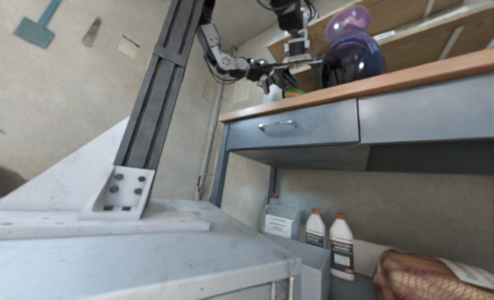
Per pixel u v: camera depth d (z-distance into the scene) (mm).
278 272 152
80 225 165
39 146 783
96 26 980
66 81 868
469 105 294
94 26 972
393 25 886
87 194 225
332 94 427
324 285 439
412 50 686
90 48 954
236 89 1594
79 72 911
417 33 615
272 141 517
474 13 533
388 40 662
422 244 617
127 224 185
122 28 1094
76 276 103
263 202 1063
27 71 765
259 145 543
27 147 754
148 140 275
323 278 431
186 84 1490
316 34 986
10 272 100
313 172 932
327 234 805
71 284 96
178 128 1399
